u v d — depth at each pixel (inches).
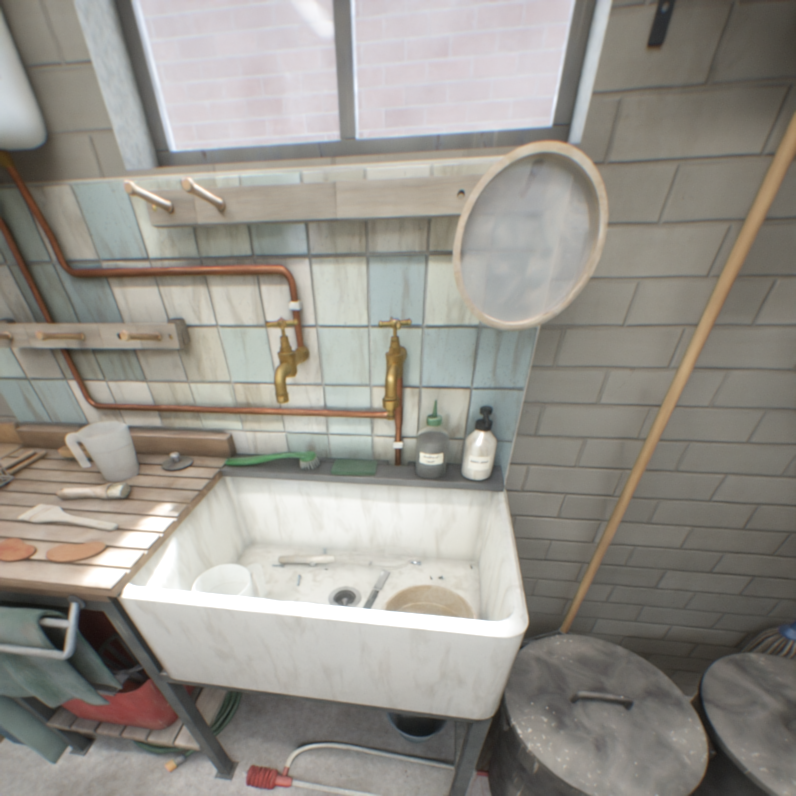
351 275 30.81
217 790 50.77
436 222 28.00
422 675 28.97
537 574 47.90
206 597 27.67
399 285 30.77
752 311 28.75
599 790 31.28
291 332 34.18
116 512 34.55
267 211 27.49
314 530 45.29
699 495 38.34
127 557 29.73
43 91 26.98
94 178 29.63
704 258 27.30
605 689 37.49
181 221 28.56
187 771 52.63
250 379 37.43
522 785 39.28
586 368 32.77
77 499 36.25
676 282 28.35
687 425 34.42
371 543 45.23
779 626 46.01
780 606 45.41
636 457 36.90
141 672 47.39
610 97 23.38
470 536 42.44
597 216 21.68
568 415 35.41
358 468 38.70
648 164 24.88
